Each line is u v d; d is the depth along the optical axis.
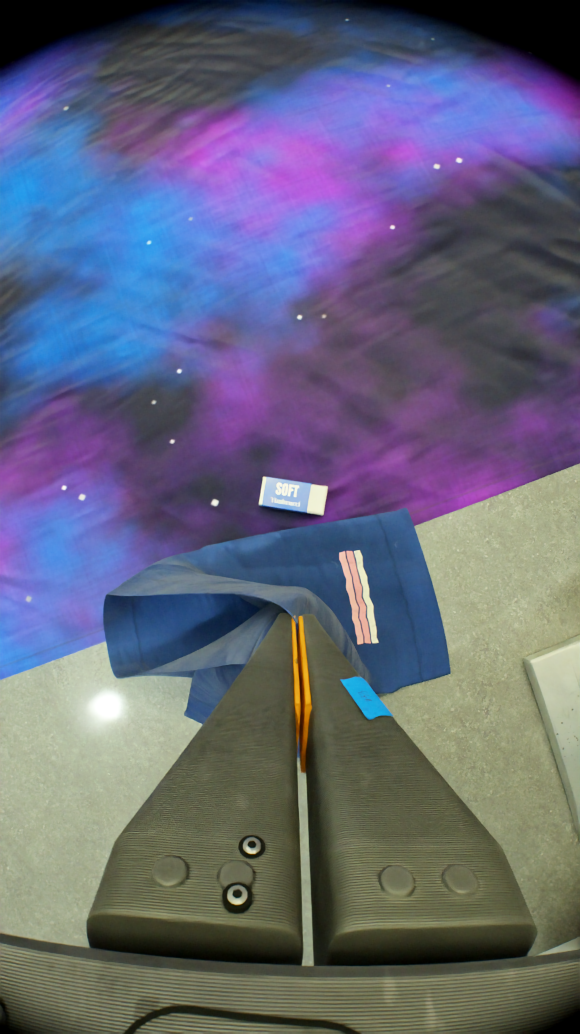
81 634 0.338
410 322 0.330
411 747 0.084
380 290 0.331
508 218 0.327
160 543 0.336
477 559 0.325
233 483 0.334
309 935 0.325
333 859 0.061
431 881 0.057
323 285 0.333
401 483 0.328
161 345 0.339
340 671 0.110
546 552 0.322
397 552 0.325
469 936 0.052
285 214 0.336
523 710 0.321
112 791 0.335
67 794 0.337
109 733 0.336
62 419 0.342
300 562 0.328
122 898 0.053
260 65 0.340
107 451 0.339
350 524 0.327
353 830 0.065
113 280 0.342
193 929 0.052
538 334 0.324
